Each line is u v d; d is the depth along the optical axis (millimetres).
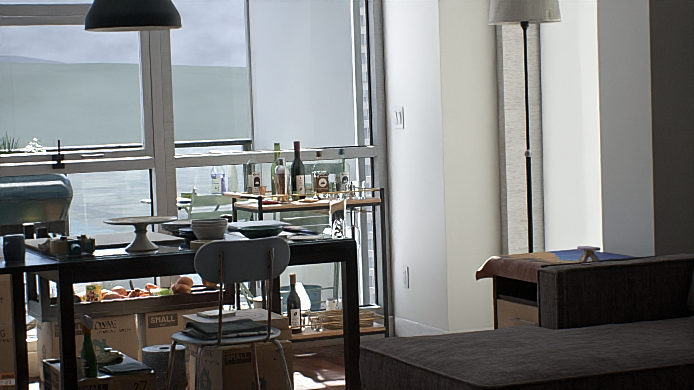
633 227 6157
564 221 7712
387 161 8359
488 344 5022
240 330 5705
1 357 7155
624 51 6143
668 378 4742
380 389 5162
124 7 5880
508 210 7837
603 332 5179
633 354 4811
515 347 4979
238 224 6605
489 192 7868
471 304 7856
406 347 5139
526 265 5995
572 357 4747
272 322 6424
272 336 5708
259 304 7828
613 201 6277
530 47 7846
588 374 4628
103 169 7731
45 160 7609
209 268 5524
